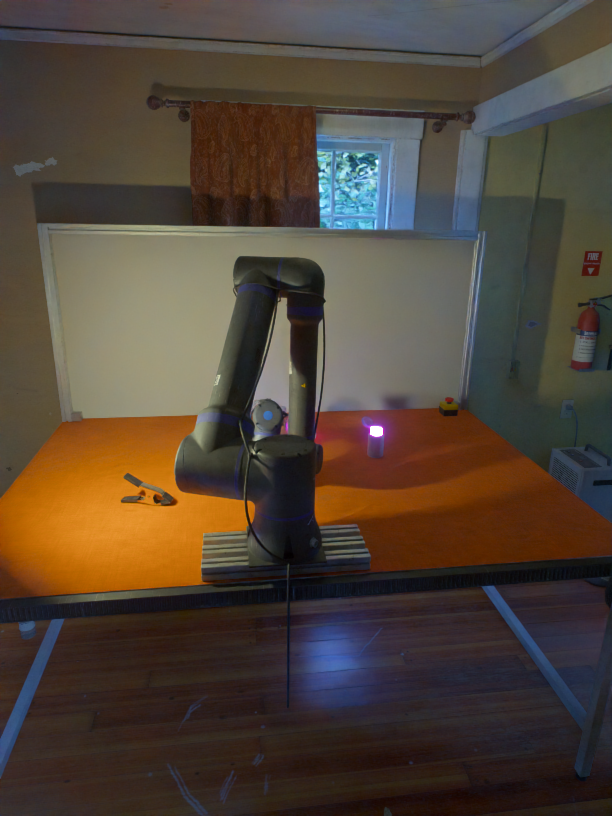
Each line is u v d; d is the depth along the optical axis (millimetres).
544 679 2278
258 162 2552
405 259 2521
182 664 2318
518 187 2828
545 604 2730
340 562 1454
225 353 1566
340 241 2455
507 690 2221
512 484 1976
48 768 1870
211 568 1405
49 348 2768
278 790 1813
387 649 2422
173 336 2481
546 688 2234
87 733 2000
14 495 1829
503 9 2043
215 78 2497
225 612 2630
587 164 2838
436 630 2540
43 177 2529
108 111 2481
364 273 2514
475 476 2033
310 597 1426
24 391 2818
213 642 2442
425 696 2185
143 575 1432
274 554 1329
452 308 2625
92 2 2054
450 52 2567
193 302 2447
